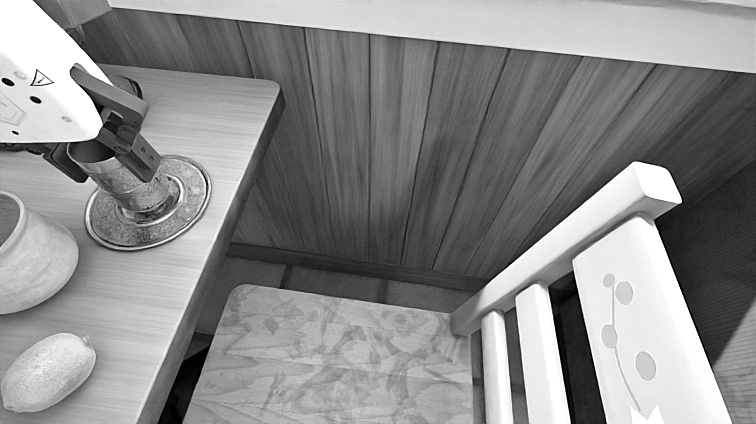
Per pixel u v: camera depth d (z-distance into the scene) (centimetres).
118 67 52.3
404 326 61.4
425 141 63.7
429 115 58.8
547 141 59.6
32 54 21.6
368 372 57.2
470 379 57.0
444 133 61.5
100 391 28.6
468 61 50.0
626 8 40.9
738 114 50.6
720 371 50.8
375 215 85.8
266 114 47.4
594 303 30.8
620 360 27.0
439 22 45.2
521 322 41.4
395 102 57.6
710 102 49.8
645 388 24.5
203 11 48.6
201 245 36.2
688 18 40.8
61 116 24.3
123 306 32.5
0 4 20.2
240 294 63.9
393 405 54.6
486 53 48.7
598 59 47.1
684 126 53.5
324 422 53.2
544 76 50.2
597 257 31.5
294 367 57.3
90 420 27.5
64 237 31.9
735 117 51.1
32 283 29.2
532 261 40.1
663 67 46.7
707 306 54.3
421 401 55.0
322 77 55.7
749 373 46.8
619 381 26.7
